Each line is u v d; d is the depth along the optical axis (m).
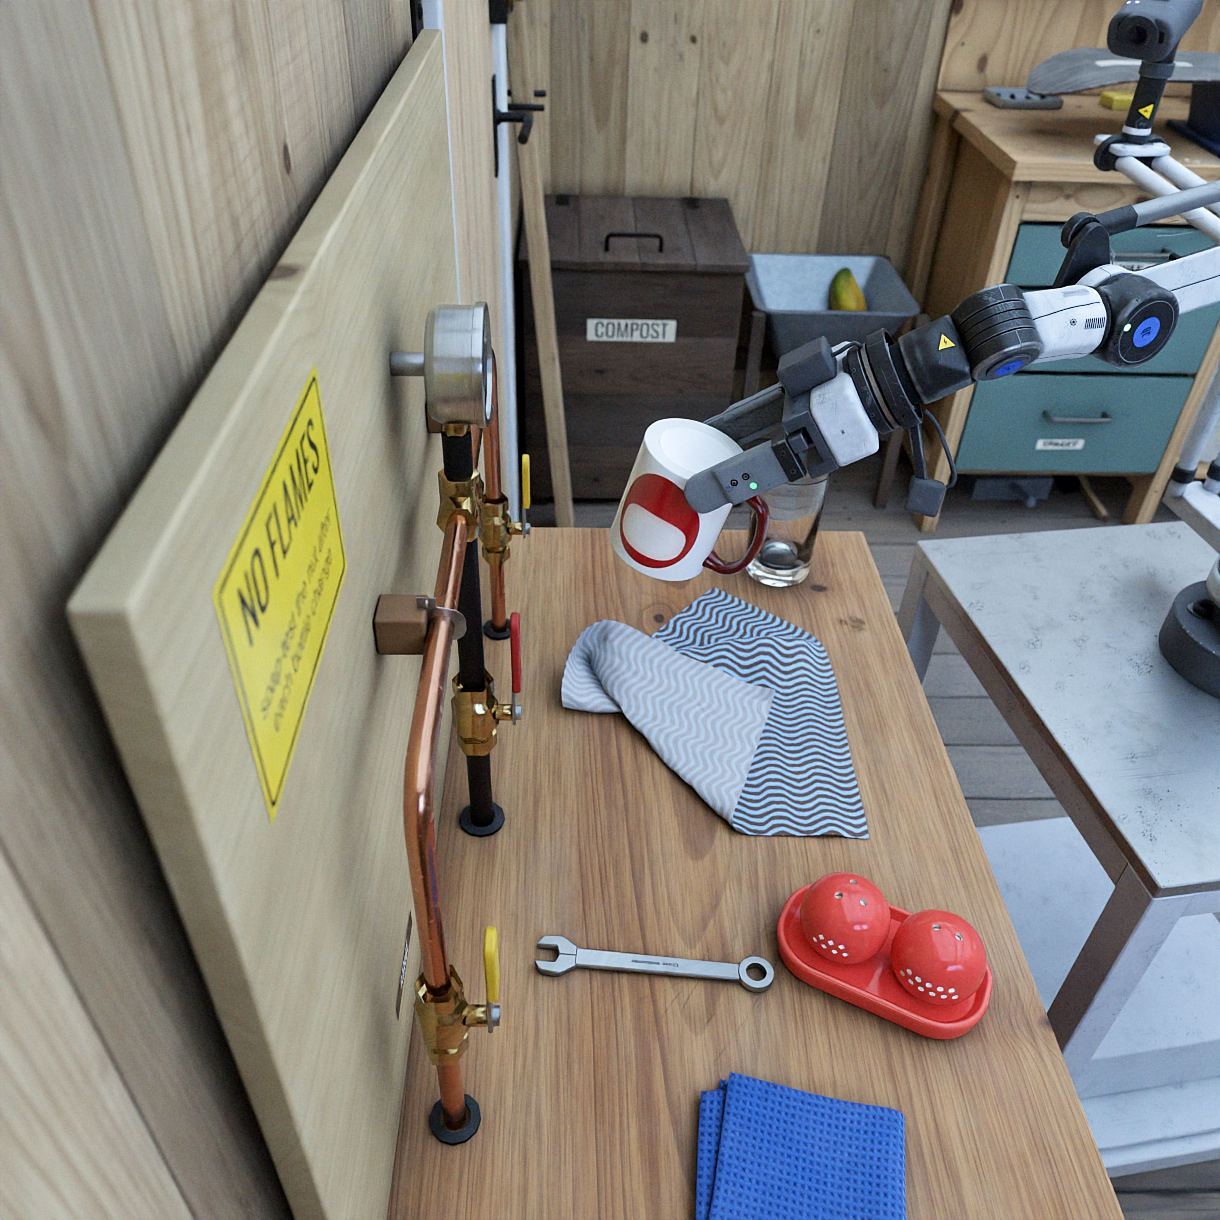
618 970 0.730
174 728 0.268
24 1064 0.246
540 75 2.453
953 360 0.679
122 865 0.299
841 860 0.814
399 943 0.637
